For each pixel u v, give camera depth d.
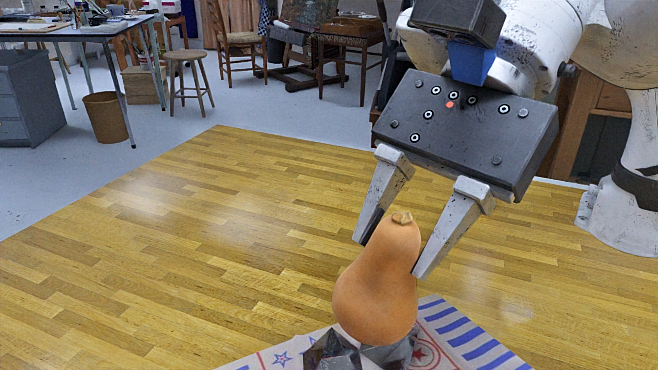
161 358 0.555
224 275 0.698
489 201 0.295
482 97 0.309
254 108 3.618
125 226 0.818
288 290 0.669
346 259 0.739
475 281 0.693
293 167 1.051
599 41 0.330
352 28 3.430
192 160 1.078
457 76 0.305
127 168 2.598
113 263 0.721
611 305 0.650
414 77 0.344
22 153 2.768
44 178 2.472
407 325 0.322
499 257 0.749
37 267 0.710
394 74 1.643
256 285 0.678
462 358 0.437
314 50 3.677
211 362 0.551
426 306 0.521
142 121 3.311
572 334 0.599
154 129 3.167
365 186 0.970
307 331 0.598
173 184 0.967
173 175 1.005
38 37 2.533
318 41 3.703
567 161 1.504
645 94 0.679
